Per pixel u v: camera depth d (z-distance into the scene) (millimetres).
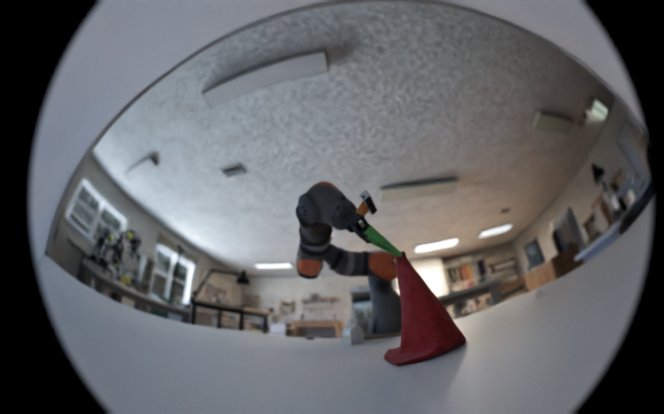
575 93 1014
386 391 138
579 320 62
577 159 2095
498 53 1114
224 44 1100
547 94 1274
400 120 1909
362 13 1037
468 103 1667
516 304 499
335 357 370
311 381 187
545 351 70
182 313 1103
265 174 2476
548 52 814
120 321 145
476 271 5456
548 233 3802
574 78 843
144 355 92
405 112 1826
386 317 817
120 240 825
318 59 1310
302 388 157
